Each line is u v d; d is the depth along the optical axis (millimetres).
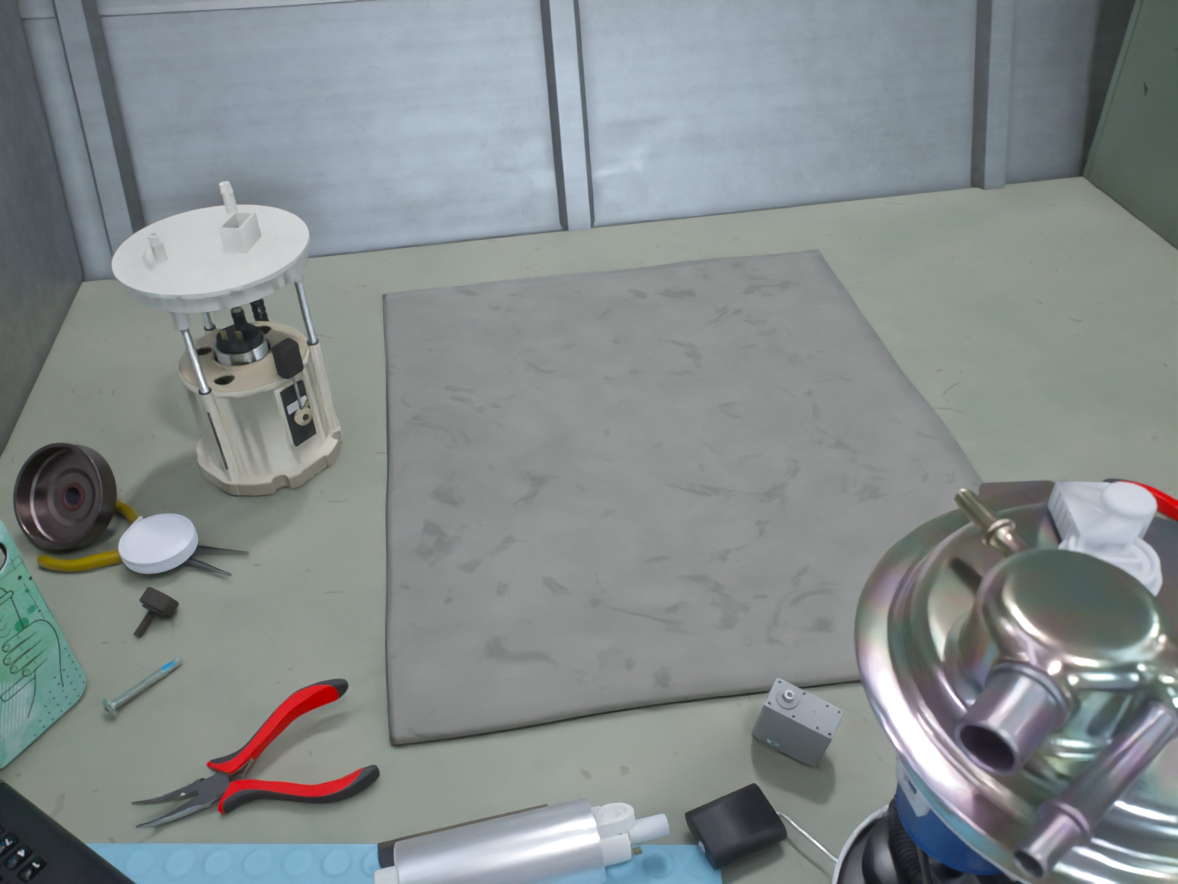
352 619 674
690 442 802
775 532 719
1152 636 223
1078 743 230
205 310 661
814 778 569
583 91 1064
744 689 609
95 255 1055
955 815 255
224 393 722
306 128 1049
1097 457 774
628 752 586
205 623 676
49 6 979
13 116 927
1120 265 997
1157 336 898
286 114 1042
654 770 576
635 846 536
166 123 1029
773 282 988
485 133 1073
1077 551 244
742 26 1070
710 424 819
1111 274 984
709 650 619
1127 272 986
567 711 600
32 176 953
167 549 701
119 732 610
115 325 978
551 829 499
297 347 714
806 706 553
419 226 1094
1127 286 966
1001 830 231
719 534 720
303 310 743
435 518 744
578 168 1077
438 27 1035
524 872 489
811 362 880
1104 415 813
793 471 770
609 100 1077
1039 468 766
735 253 1045
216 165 1048
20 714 590
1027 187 1139
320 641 660
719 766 577
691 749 586
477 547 718
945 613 265
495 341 926
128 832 558
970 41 1102
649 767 578
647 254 1050
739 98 1092
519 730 601
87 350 945
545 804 542
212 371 740
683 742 590
